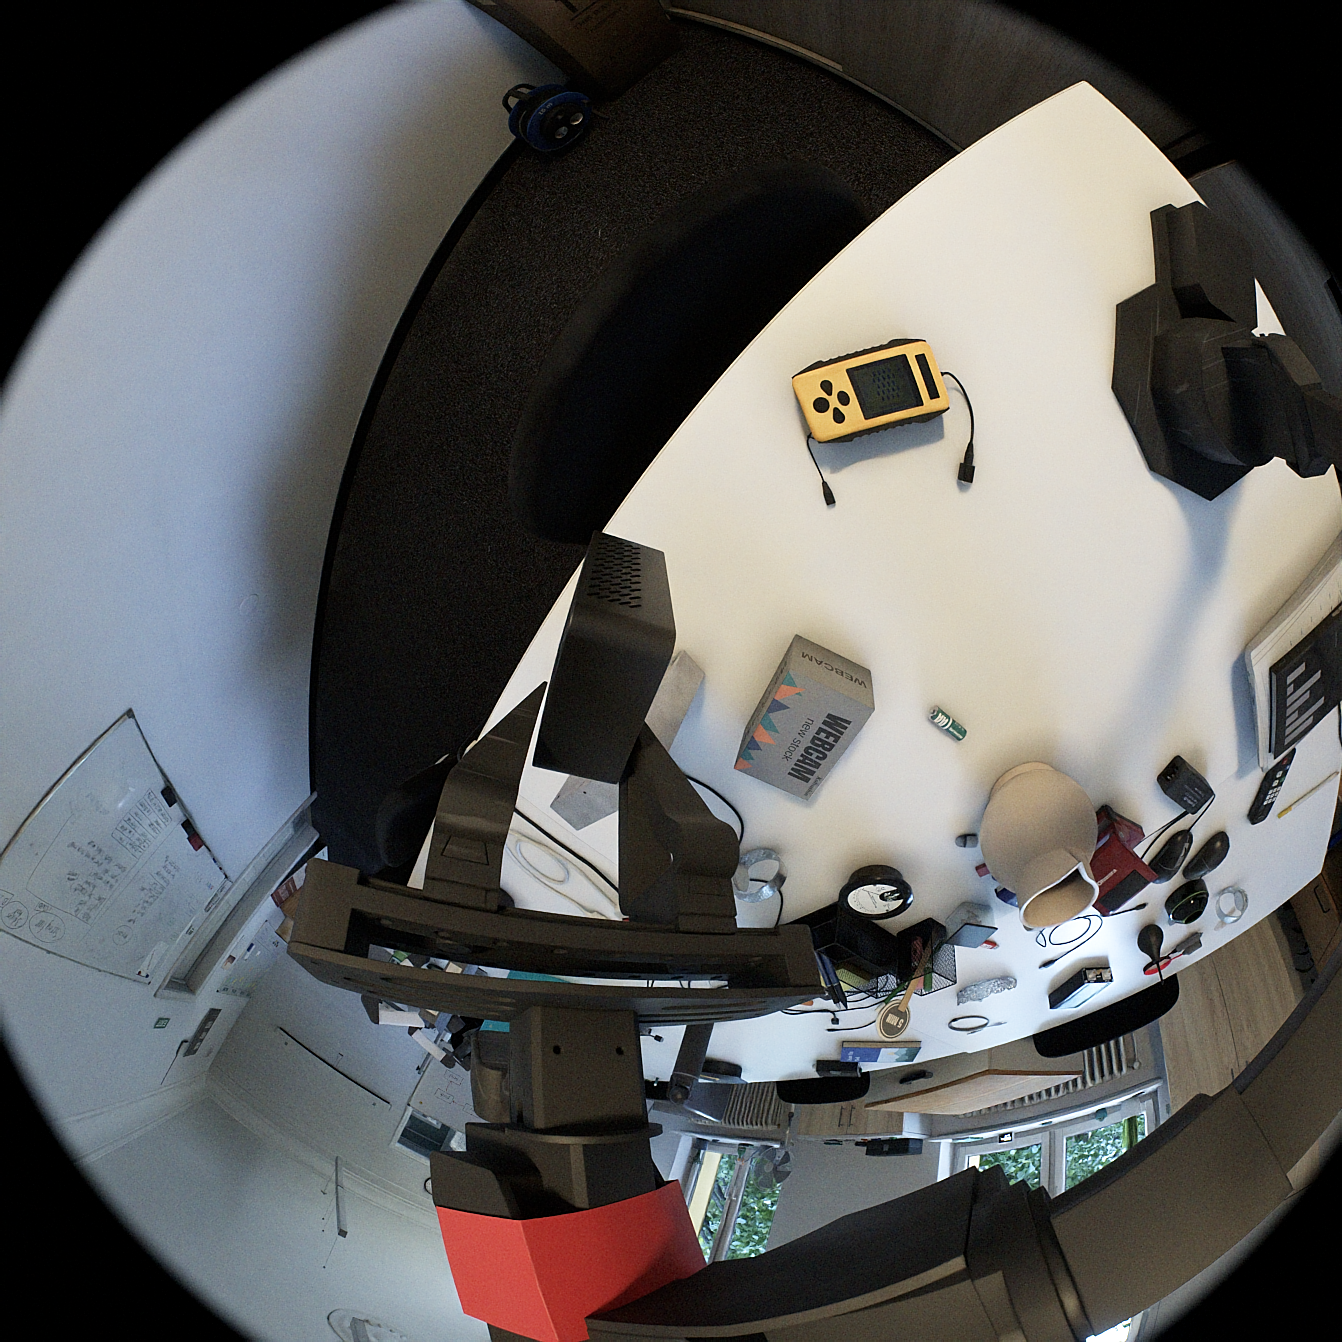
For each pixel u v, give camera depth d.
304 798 2.705
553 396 0.308
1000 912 0.615
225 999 2.487
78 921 0.497
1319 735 0.275
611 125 0.505
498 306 0.876
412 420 1.113
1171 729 0.375
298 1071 3.250
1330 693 0.197
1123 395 0.222
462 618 1.510
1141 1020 0.697
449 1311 1.170
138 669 0.703
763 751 0.454
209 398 0.490
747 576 0.431
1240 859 0.441
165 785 1.017
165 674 0.845
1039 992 0.779
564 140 0.517
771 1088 3.332
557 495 0.397
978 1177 0.061
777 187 0.187
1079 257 0.168
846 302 0.267
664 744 0.398
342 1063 3.753
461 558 1.370
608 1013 0.102
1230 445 0.155
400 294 0.777
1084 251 0.161
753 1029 1.170
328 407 0.906
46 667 0.312
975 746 0.468
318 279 0.510
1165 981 0.686
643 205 0.669
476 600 1.452
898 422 0.296
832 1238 0.059
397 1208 2.780
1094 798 0.458
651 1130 0.081
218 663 1.122
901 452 0.331
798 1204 2.249
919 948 0.661
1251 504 0.209
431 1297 1.266
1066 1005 0.729
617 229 0.718
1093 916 0.602
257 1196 1.129
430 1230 2.736
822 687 0.399
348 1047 3.951
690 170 0.591
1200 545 0.263
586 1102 0.083
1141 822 0.454
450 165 0.470
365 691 1.911
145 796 0.897
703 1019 0.139
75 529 0.287
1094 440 0.263
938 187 0.175
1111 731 0.405
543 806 0.716
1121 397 0.224
